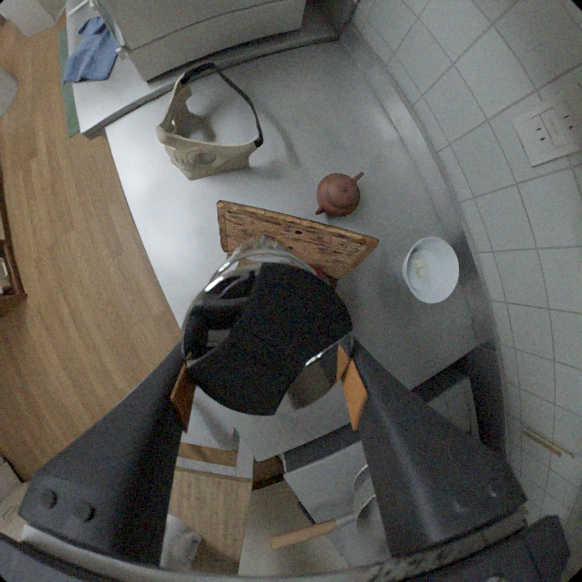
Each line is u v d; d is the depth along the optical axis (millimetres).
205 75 437
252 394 83
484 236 408
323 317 78
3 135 1049
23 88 1033
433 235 494
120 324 1220
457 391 516
